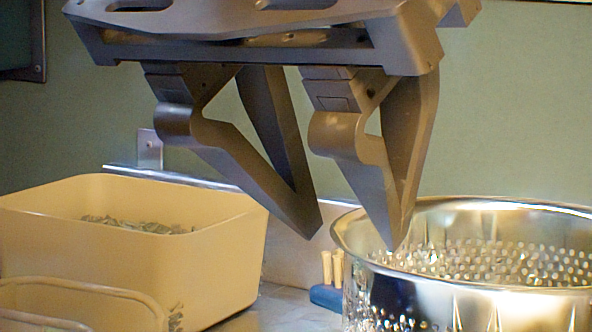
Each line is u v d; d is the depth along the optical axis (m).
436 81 0.411
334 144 0.384
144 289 0.987
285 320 1.057
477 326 0.461
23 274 1.049
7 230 1.044
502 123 1.038
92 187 1.180
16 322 0.899
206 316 1.019
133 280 0.990
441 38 1.054
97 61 0.446
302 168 0.464
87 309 0.968
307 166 0.465
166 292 0.981
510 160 1.040
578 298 0.458
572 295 0.457
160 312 0.944
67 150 1.295
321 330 1.034
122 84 1.242
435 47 0.355
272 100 0.452
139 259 0.981
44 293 0.984
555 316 0.458
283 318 1.062
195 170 1.213
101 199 1.182
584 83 0.996
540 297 0.456
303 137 1.142
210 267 1.008
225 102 1.181
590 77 0.992
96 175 1.180
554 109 1.012
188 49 0.410
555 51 1.004
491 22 1.028
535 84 1.017
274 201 0.453
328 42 0.372
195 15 0.389
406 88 0.411
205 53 0.406
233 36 0.371
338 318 1.065
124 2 0.422
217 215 1.124
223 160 0.444
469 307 0.461
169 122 0.431
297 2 0.372
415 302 0.472
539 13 1.005
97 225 0.994
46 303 0.983
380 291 0.485
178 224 1.137
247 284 1.071
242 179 0.449
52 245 1.023
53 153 1.306
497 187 1.050
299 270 1.142
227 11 0.382
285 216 0.458
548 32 1.004
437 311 0.467
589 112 0.997
